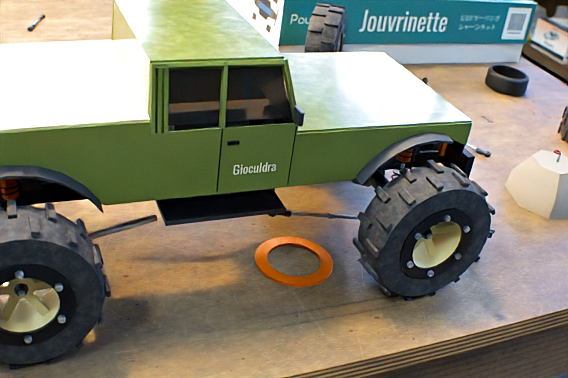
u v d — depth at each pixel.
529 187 0.693
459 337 0.516
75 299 0.412
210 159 0.451
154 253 0.553
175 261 0.548
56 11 1.035
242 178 0.470
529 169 0.702
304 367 0.467
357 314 0.523
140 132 0.420
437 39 1.023
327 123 0.485
